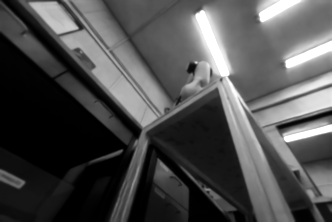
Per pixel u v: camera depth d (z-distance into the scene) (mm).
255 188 234
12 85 580
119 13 2457
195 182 1170
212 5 2261
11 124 731
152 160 854
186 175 1106
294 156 2054
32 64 534
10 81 569
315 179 3830
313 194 1454
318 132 3420
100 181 1047
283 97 2786
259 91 3036
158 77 3086
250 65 2741
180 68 2918
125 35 2594
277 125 2518
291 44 2465
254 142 287
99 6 2223
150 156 869
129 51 2507
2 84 582
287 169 761
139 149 621
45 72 535
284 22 2294
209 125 685
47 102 615
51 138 767
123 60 2246
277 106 2803
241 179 930
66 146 797
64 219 895
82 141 754
